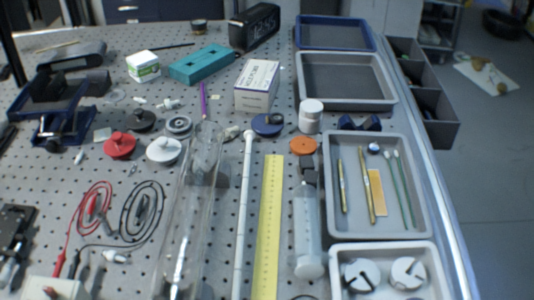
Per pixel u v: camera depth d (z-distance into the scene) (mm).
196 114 683
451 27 2791
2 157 607
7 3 1182
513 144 1992
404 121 666
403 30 2267
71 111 588
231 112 686
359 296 424
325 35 906
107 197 541
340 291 410
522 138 2033
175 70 750
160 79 774
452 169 1851
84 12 3036
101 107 707
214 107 698
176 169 583
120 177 571
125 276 447
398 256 458
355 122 663
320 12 2797
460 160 1898
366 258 458
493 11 3278
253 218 514
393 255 457
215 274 452
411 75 899
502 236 1531
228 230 500
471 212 1643
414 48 947
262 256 469
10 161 599
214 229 501
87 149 619
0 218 480
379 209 515
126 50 878
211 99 717
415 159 594
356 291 422
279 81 739
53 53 814
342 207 515
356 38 897
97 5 2795
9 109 684
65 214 517
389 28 2267
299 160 576
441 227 495
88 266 456
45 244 477
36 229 495
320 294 431
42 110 577
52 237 486
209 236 493
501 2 3927
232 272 454
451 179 1800
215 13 2348
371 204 516
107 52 876
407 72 895
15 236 461
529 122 2152
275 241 485
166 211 523
